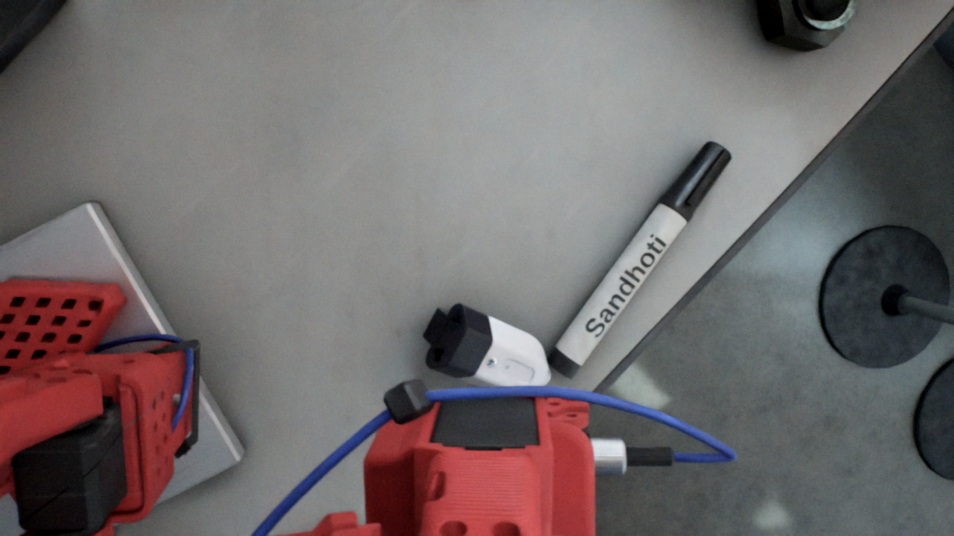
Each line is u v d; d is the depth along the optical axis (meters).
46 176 0.328
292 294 0.352
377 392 0.365
